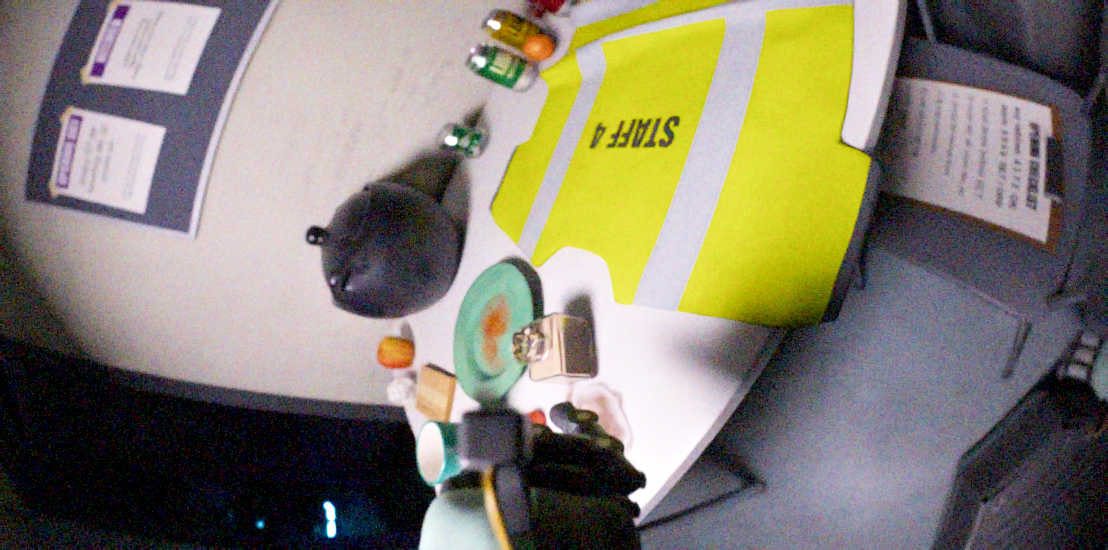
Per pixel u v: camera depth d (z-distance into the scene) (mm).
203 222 638
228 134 585
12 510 450
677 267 317
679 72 346
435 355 689
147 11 347
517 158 588
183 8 389
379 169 765
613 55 428
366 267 550
